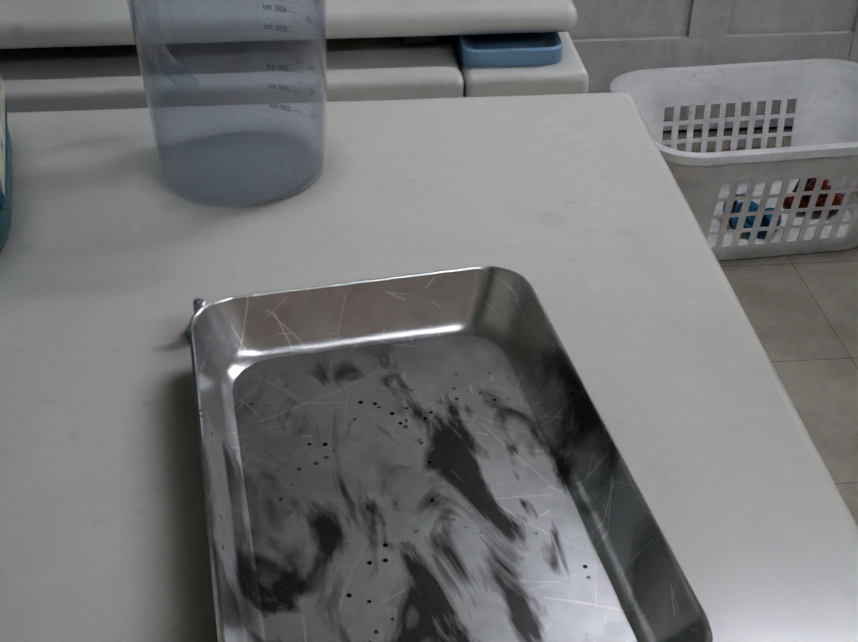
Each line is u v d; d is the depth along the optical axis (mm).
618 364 531
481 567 429
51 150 704
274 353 533
